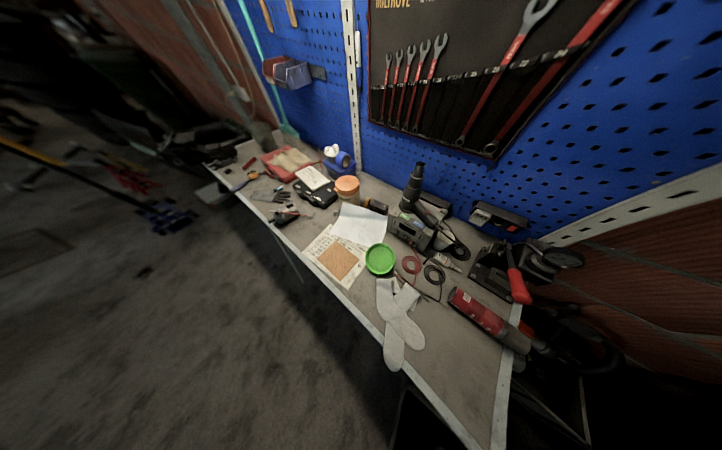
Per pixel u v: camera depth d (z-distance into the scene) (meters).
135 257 1.810
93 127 2.893
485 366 0.523
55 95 2.658
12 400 1.300
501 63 0.453
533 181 0.565
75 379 1.310
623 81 0.399
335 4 0.638
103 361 1.343
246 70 1.408
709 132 0.425
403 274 0.690
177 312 1.472
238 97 1.738
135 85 2.821
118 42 3.269
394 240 0.792
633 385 0.839
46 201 2.323
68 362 1.366
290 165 1.075
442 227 0.827
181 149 1.076
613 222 0.523
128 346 1.374
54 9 3.948
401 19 0.534
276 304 1.449
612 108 0.420
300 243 0.803
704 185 0.428
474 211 0.700
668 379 0.821
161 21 1.915
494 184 0.639
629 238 0.575
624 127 0.456
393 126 0.745
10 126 3.167
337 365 1.196
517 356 0.748
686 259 0.554
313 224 0.871
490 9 0.431
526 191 0.593
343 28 0.650
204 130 1.658
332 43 0.724
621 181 0.476
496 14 0.430
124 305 1.544
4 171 2.654
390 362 0.532
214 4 1.120
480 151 0.588
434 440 0.916
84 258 1.837
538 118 0.478
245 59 1.321
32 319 1.552
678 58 0.371
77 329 1.477
